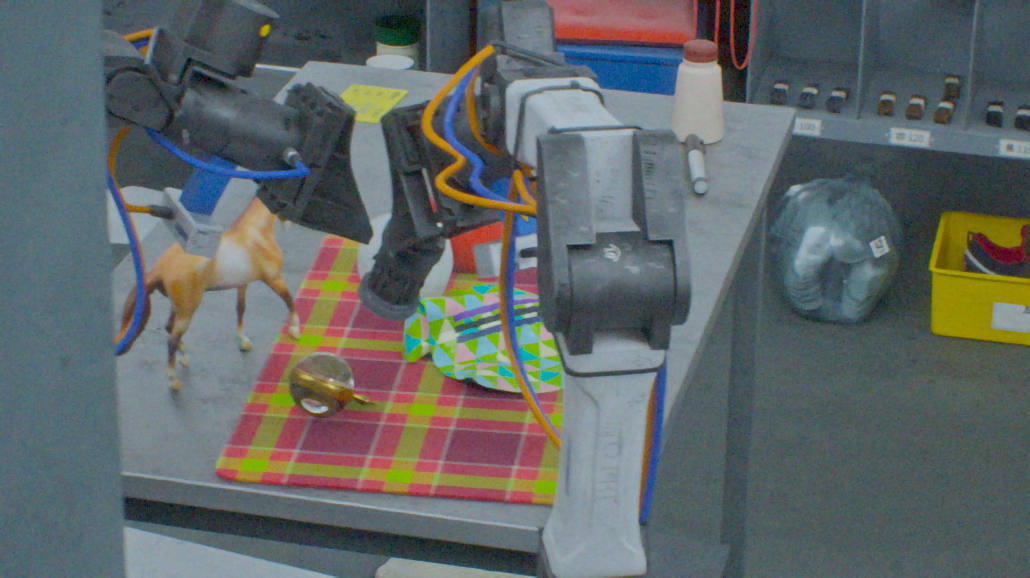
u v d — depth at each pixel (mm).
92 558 1135
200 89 2067
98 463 1132
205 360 2543
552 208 1732
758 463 3992
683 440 4055
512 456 2373
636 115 3155
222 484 2322
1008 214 4882
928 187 4993
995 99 4376
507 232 1970
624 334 1775
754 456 4012
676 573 3313
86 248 1091
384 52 4584
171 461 2358
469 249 2705
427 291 2638
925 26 4460
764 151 3058
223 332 2599
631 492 1825
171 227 2125
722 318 4453
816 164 5086
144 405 2456
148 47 2103
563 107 1847
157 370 2522
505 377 2484
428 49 4397
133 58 2019
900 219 4850
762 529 3812
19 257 1013
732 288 4562
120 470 1164
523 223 2061
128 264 2742
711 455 4013
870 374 4270
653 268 1736
